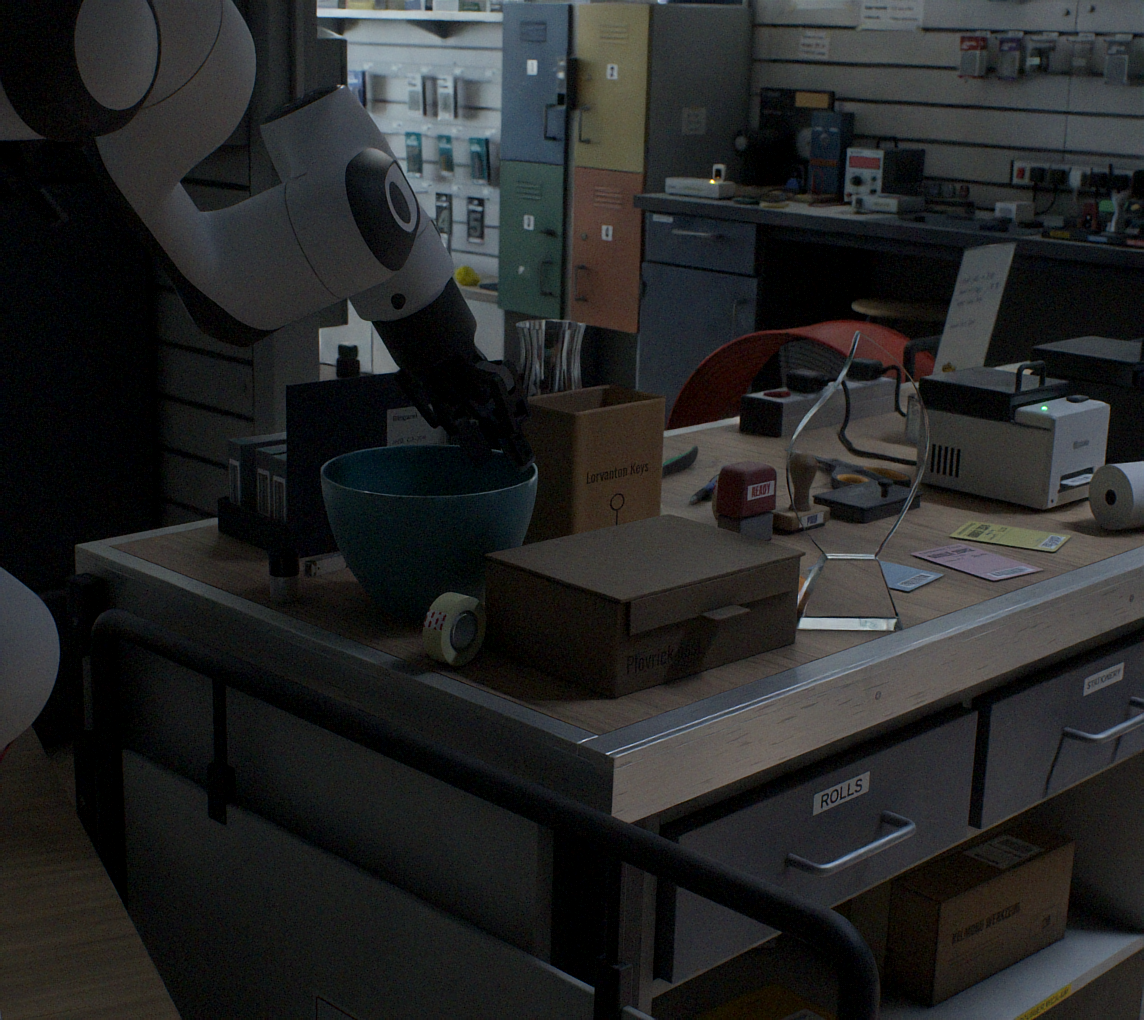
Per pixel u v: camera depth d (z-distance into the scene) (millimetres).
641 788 1304
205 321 1360
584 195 5478
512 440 1537
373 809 1485
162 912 1678
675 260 5104
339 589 1633
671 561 1463
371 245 1333
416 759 1362
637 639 1389
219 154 3177
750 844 1444
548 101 5518
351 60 6828
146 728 1714
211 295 1347
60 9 940
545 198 5594
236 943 1597
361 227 1326
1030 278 4913
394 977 1442
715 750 1357
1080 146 4830
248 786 1609
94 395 3322
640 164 5302
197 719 1649
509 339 5872
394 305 1445
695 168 5454
